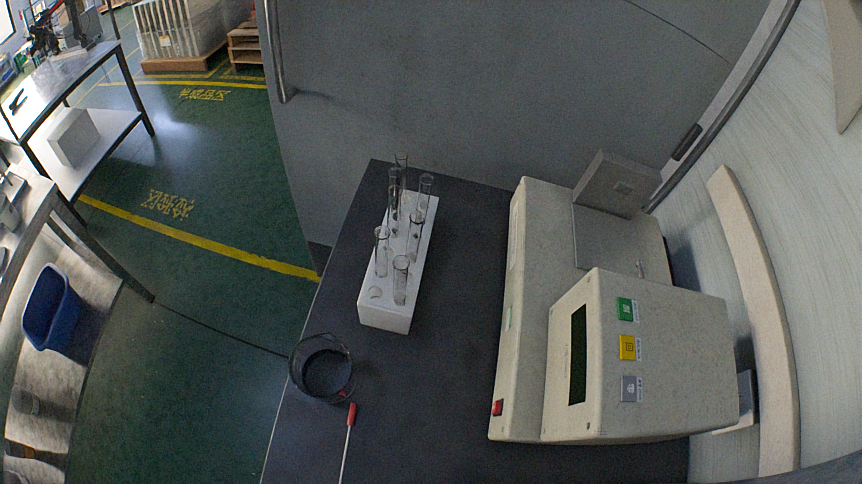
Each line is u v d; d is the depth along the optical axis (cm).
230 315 121.6
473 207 59.4
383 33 50.7
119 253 122.8
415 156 73.9
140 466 74.5
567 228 48.9
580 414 25.6
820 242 23.5
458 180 62.5
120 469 69.4
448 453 36.9
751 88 38.4
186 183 153.8
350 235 52.5
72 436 53.6
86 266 91.4
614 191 48.1
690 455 37.4
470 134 66.3
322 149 76.5
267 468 31.6
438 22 47.8
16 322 76.4
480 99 59.1
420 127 67.0
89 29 248.5
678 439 39.3
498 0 42.8
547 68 50.9
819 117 22.8
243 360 112.9
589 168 47.9
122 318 106.6
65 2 66.1
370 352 43.0
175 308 116.9
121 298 111.3
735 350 36.9
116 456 71.9
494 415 36.5
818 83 21.6
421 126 66.8
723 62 38.0
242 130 181.7
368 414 38.3
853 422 9.8
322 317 44.5
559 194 52.7
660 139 55.8
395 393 40.4
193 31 189.1
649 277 46.3
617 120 55.6
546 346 38.1
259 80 213.9
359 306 39.4
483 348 45.6
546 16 43.2
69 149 110.2
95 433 72.8
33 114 68.3
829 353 18.1
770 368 26.4
